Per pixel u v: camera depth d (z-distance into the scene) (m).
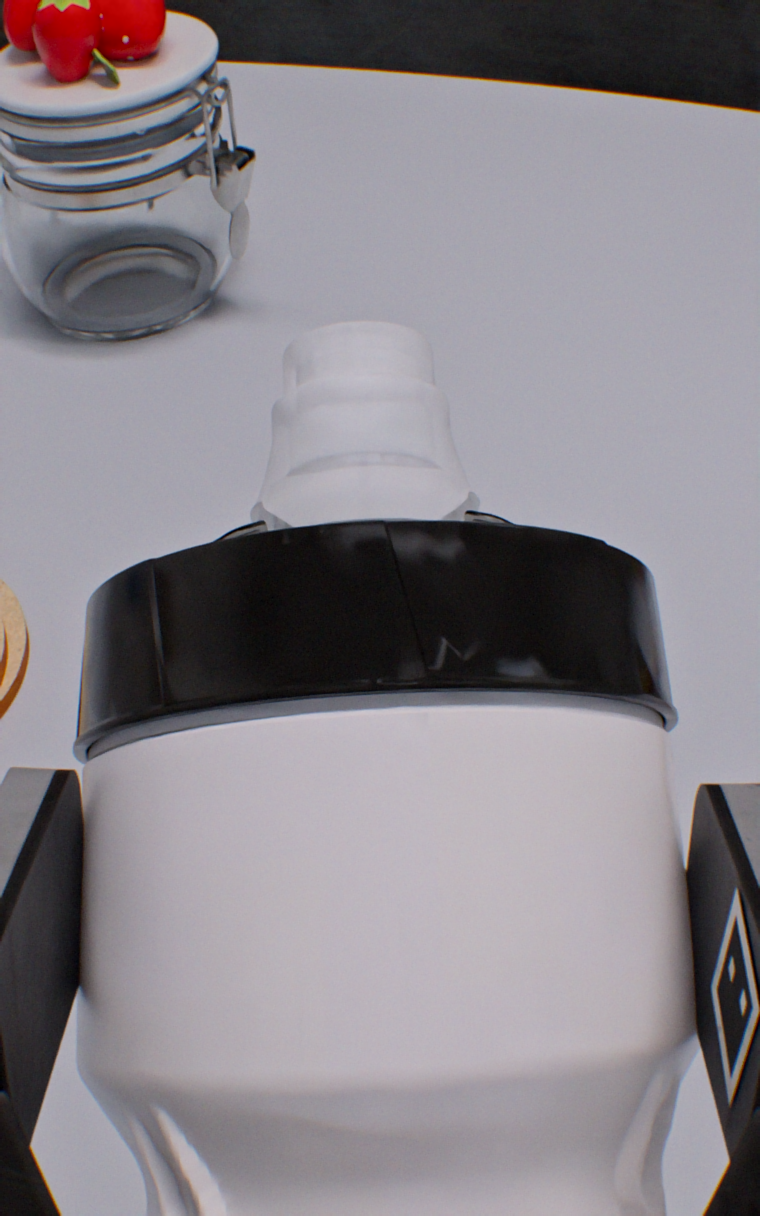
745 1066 0.124
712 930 0.140
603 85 1.071
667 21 1.023
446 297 0.630
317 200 0.699
